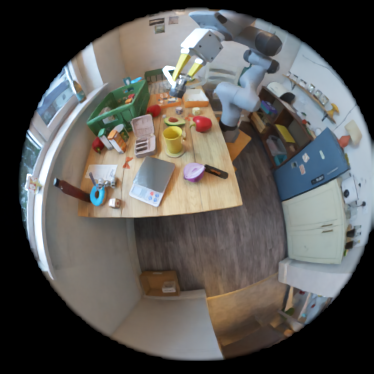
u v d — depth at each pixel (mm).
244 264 935
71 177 316
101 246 461
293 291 589
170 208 381
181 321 341
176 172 429
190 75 184
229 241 1023
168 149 429
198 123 454
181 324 306
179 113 544
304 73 365
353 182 221
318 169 586
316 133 585
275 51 74
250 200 1188
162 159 445
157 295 649
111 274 430
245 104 418
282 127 1049
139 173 392
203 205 394
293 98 759
